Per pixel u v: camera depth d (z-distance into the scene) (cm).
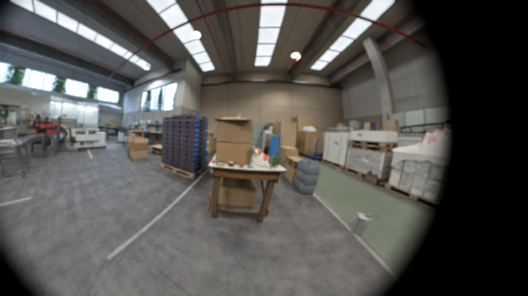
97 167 159.0
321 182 135.7
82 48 235.9
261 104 615.9
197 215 103.6
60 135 145.7
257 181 197.2
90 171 132.2
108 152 281.6
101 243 30.8
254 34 320.7
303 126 442.6
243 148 99.0
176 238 65.3
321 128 442.7
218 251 53.9
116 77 610.3
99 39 247.7
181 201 129.3
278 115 571.4
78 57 275.7
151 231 66.6
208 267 38.2
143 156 305.6
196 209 115.1
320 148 337.8
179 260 42.3
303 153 382.0
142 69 628.6
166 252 47.6
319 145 340.9
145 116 674.5
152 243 53.1
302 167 139.3
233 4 196.5
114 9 143.3
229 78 702.2
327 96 415.8
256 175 88.4
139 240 51.6
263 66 554.6
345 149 159.2
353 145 130.7
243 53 469.4
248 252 49.6
